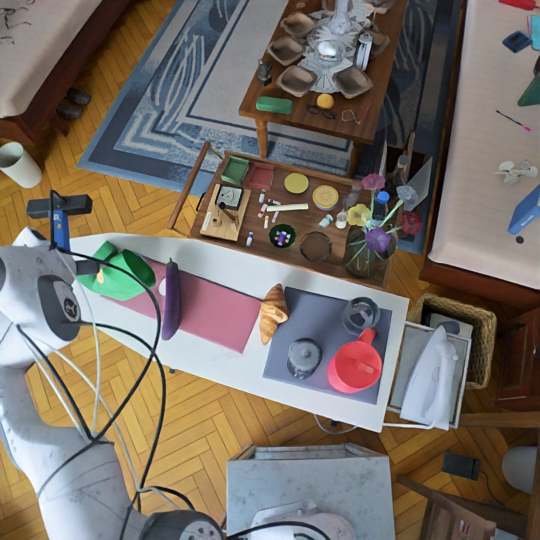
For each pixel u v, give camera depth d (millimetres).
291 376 952
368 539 961
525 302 1574
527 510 1532
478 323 1723
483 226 1439
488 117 1618
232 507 1003
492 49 1762
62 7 2000
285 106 1666
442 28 2516
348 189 1414
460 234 1432
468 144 1573
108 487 485
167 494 1621
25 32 1945
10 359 572
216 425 1715
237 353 977
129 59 2526
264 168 1452
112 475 500
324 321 995
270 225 1375
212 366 968
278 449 1544
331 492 1006
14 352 567
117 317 1021
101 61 2535
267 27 2567
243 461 1042
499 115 1621
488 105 1641
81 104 2391
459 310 1681
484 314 1635
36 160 2266
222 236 1342
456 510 991
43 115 2065
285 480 1021
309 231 1362
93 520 454
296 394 937
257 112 1705
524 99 1595
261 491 1014
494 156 1548
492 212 1459
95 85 2457
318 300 1015
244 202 1384
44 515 463
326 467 1029
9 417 537
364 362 742
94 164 2224
